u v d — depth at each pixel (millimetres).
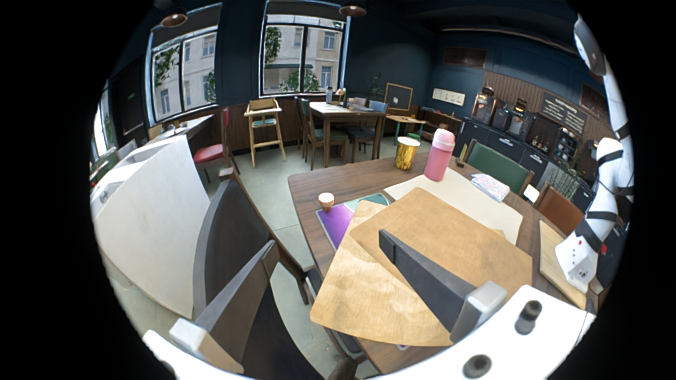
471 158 720
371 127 2814
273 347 86
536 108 1436
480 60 2056
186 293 325
